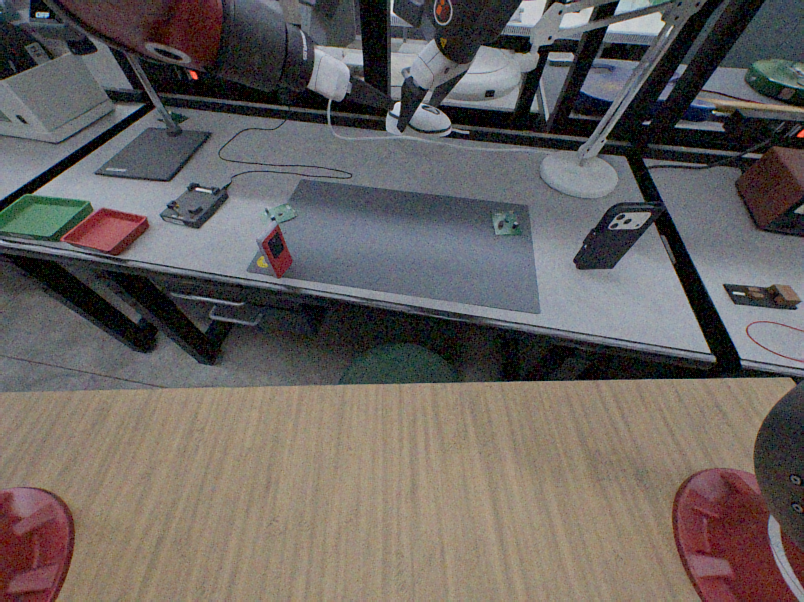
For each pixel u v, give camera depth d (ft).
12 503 1.303
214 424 1.521
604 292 2.065
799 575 0.988
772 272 2.188
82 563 1.221
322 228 2.377
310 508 1.330
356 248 2.259
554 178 2.683
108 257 2.180
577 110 3.472
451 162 2.943
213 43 0.919
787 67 3.929
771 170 2.428
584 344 1.868
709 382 1.685
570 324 1.916
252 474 1.400
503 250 2.269
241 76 1.037
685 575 1.226
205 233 2.334
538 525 1.308
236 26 0.921
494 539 1.279
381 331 4.808
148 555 1.236
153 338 4.506
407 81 1.288
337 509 1.329
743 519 1.185
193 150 2.931
